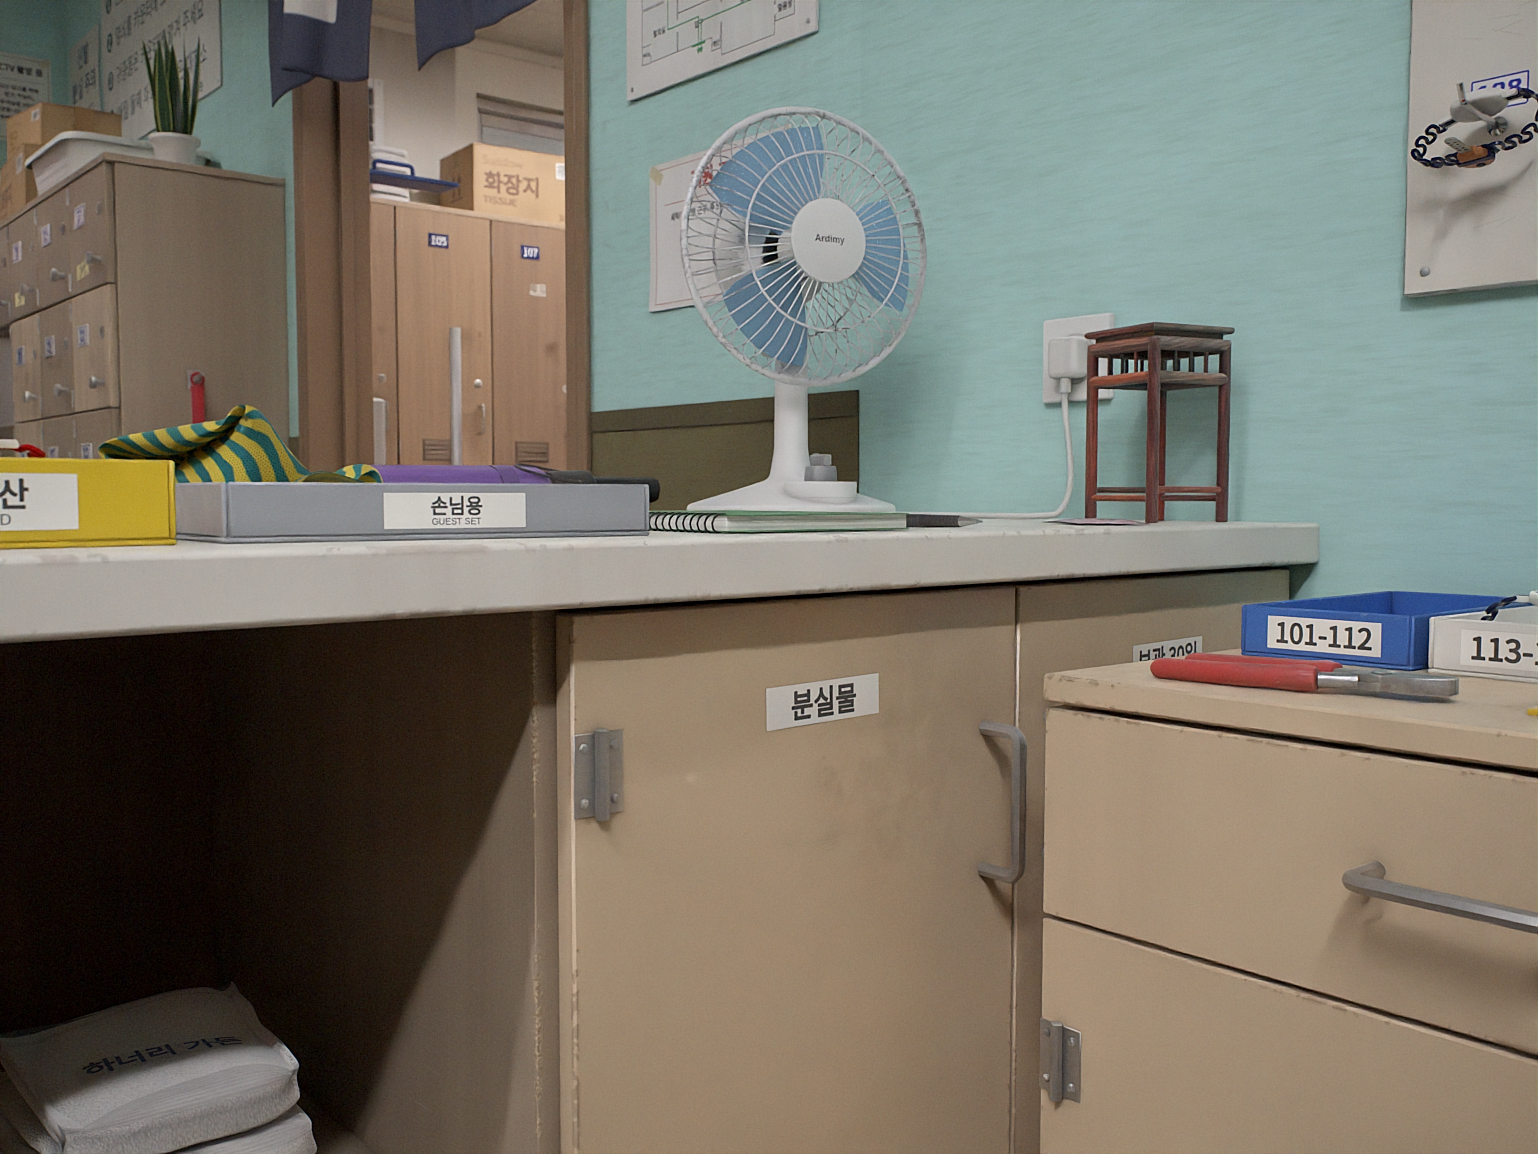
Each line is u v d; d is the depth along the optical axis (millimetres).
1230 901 790
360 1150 941
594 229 2054
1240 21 1245
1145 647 1087
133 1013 871
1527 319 1070
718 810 818
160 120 2937
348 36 2595
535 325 4744
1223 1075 798
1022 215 1442
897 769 914
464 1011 832
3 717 1062
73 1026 870
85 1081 775
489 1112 813
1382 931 723
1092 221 1375
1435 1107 705
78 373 2930
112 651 1111
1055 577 972
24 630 552
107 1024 857
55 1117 745
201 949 1167
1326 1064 749
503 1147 801
